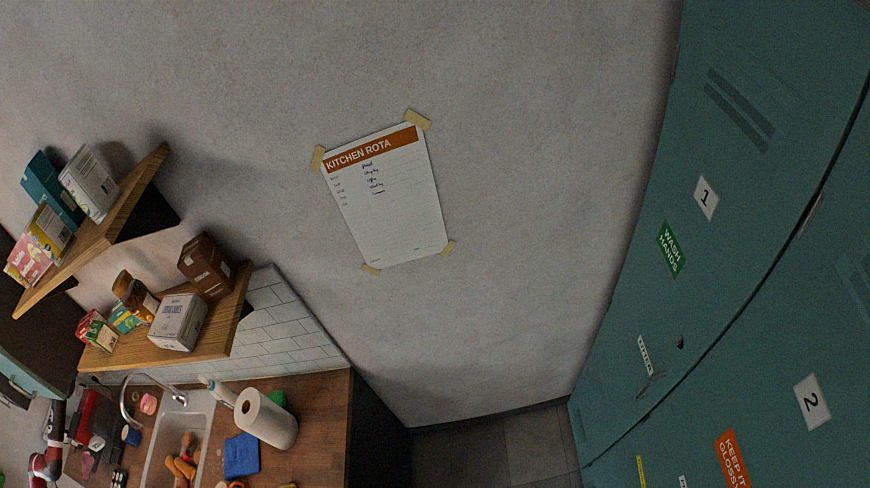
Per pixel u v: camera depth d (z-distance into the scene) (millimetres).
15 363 625
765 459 227
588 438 1122
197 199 617
